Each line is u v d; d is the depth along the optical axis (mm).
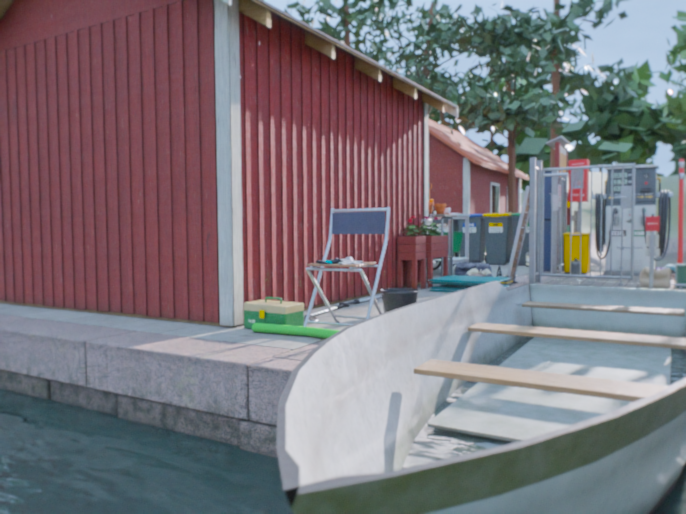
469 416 3419
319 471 1694
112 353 3516
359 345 2786
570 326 6103
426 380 3576
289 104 4631
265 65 4351
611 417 1422
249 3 3985
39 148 5102
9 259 5415
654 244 6279
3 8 5209
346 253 5480
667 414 1703
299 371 1910
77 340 3686
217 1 3975
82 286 4873
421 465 1163
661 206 7840
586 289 6006
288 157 4633
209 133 4103
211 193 4102
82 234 4840
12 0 5178
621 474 1633
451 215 7362
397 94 6415
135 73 4450
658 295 5678
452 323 4215
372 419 2612
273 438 2934
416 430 3205
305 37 4784
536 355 5018
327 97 5132
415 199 6881
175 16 4213
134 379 3428
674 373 4485
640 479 1803
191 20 4137
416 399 3336
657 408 1606
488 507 1284
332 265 3666
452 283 6207
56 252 5051
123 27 4472
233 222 4031
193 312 4264
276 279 4525
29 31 5089
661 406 1623
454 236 9198
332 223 4122
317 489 1069
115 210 4619
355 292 5625
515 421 3325
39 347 3888
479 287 4863
